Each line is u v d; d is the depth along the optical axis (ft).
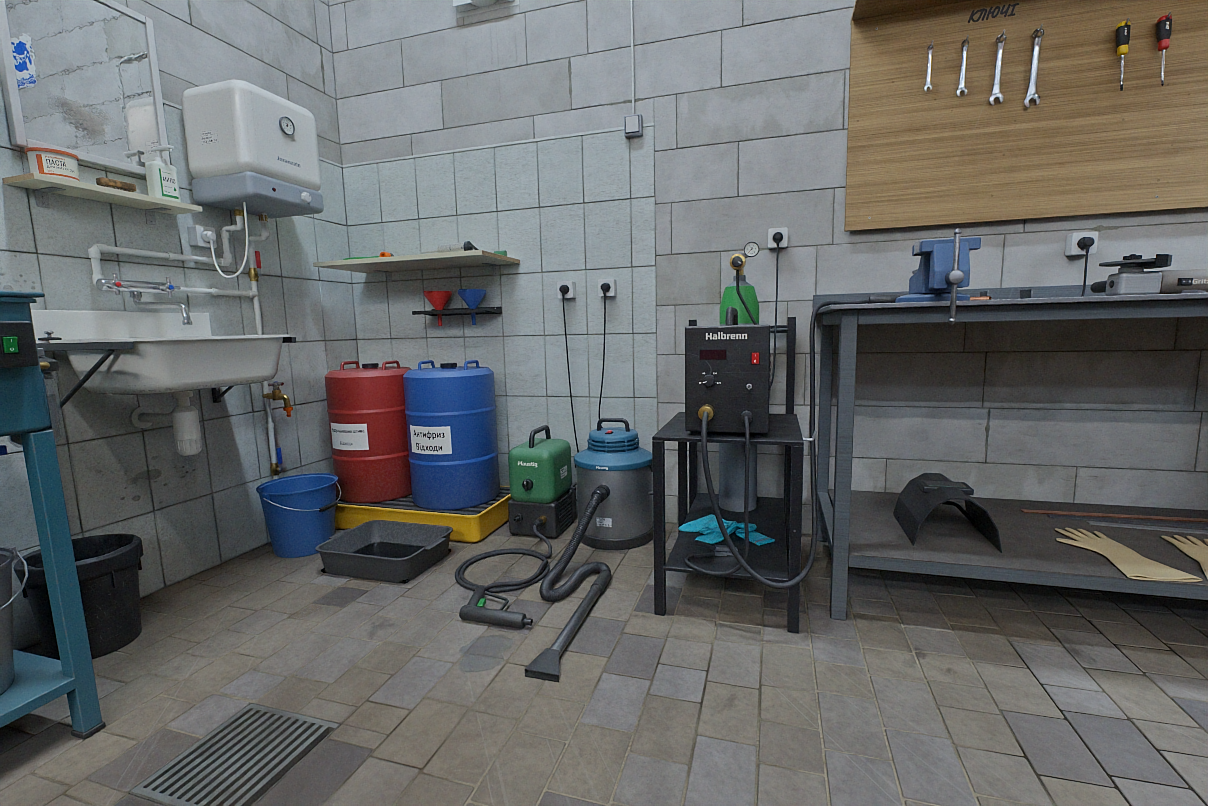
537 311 7.821
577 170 7.368
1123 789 3.163
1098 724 3.676
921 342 6.459
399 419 7.699
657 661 4.515
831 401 6.843
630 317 7.437
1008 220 5.974
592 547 6.870
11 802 3.256
